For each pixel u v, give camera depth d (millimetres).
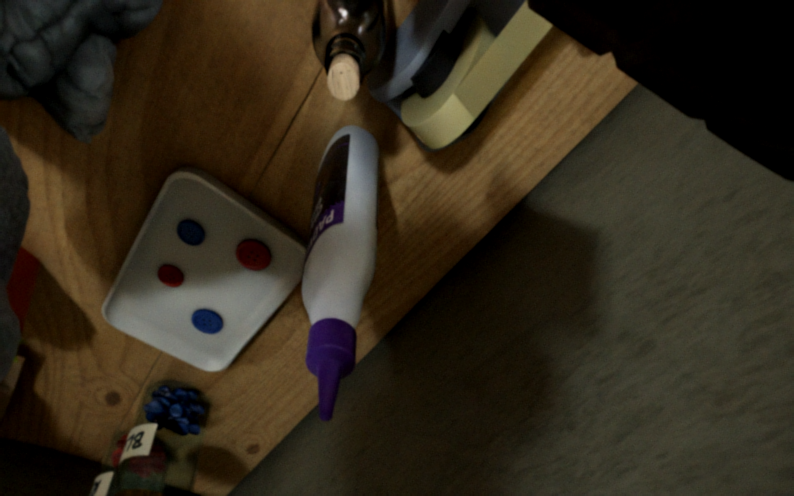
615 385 283
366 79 333
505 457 333
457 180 385
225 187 380
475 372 387
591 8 76
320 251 290
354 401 537
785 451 210
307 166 377
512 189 391
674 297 272
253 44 319
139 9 271
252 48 320
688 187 288
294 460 614
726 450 226
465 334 414
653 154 318
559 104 345
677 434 246
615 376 285
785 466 209
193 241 415
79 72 267
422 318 480
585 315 318
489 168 378
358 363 561
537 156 372
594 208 344
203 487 730
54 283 458
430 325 464
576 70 330
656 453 251
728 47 53
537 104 345
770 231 243
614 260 314
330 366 264
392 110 324
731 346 239
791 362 218
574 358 314
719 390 237
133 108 347
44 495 639
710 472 228
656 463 249
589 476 277
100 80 275
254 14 307
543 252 371
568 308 332
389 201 398
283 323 495
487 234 438
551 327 339
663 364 264
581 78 333
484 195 394
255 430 627
